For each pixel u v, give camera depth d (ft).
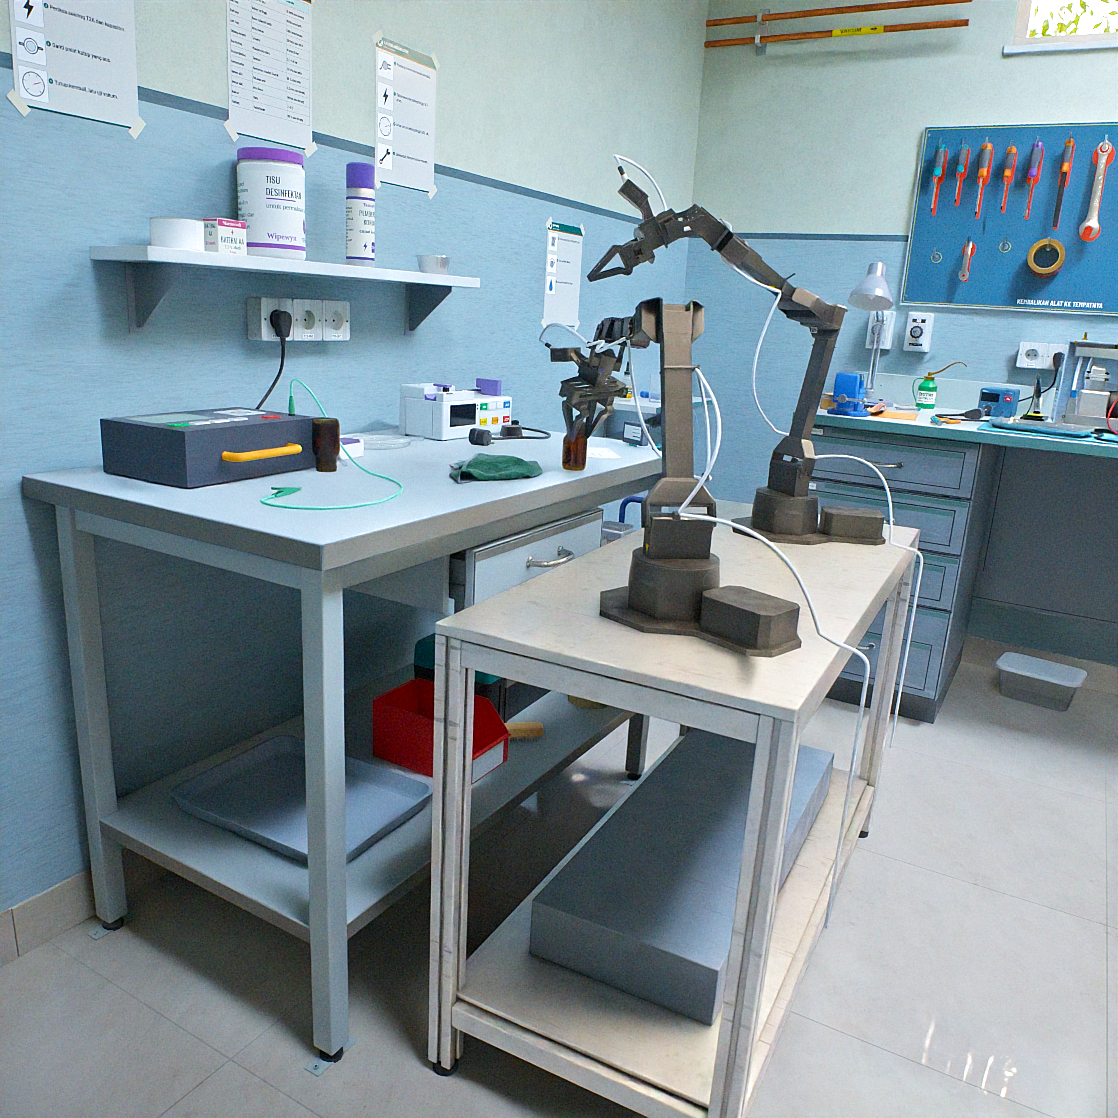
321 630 3.939
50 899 5.292
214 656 6.080
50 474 4.746
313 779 4.169
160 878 5.979
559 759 6.256
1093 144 9.104
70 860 5.391
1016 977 5.491
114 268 4.962
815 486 8.927
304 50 5.789
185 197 5.258
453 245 7.471
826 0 10.115
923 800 7.556
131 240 5.017
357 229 6.087
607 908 4.649
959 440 8.090
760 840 3.460
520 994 4.478
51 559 4.956
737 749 6.473
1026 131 9.375
